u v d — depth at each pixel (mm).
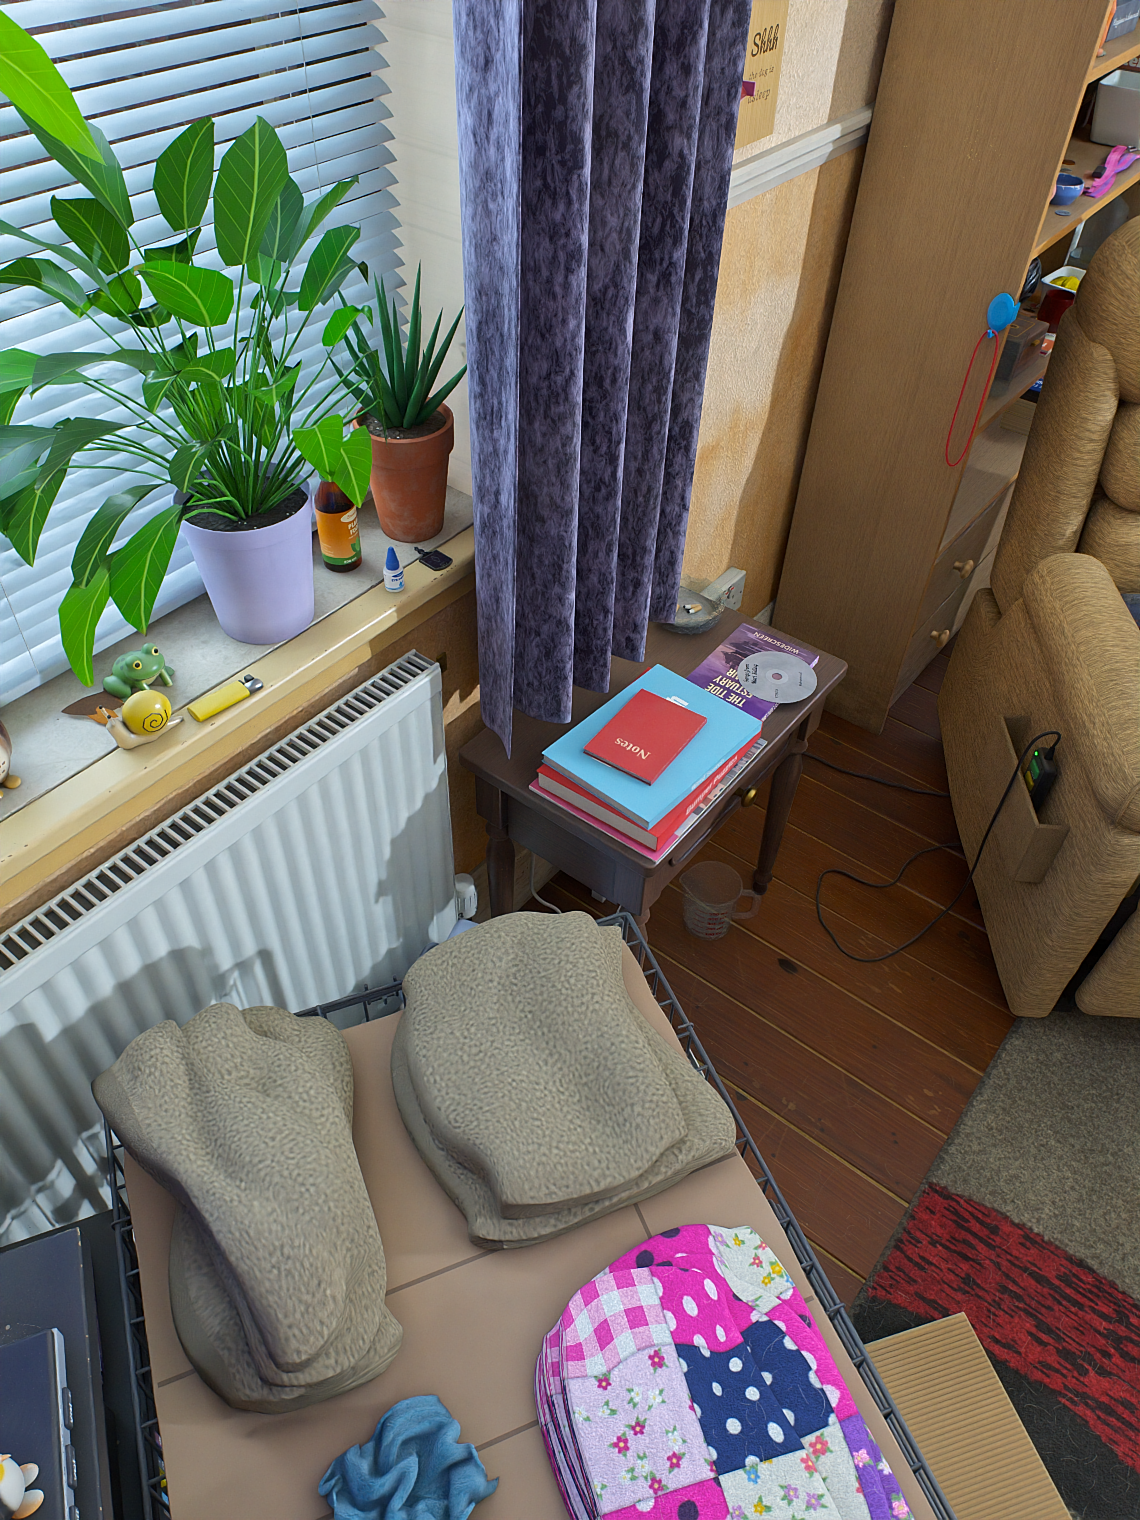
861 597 2236
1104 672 1590
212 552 1138
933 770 2340
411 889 1578
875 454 2040
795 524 2240
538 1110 992
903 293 1845
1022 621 1861
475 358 1129
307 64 1158
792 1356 905
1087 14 1485
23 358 943
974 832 2015
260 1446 871
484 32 918
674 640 1739
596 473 1303
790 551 2286
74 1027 1144
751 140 1496
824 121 1664
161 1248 978
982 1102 1789
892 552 2132
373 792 1385
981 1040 1877
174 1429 879
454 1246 984
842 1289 1583
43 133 903
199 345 1130
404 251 1305
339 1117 987
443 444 1297
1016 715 1794
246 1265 824
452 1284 961
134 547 961
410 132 1202
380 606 1292
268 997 1421
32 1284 790
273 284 1112
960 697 2172
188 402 1138
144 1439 980
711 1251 971
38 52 815
